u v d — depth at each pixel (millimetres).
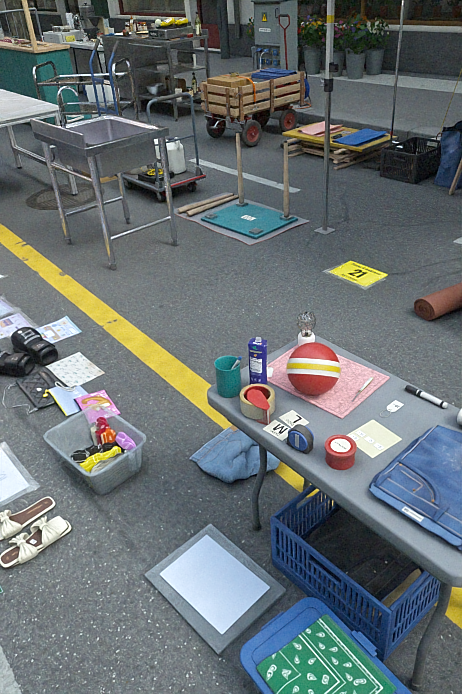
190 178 4958
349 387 1691
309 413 1614
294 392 1688
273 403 1608
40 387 2808
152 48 7718
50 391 2761
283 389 1710
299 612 1643
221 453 2341
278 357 1847
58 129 3573
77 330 3275
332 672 1500
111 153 3613
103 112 5864
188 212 4576
